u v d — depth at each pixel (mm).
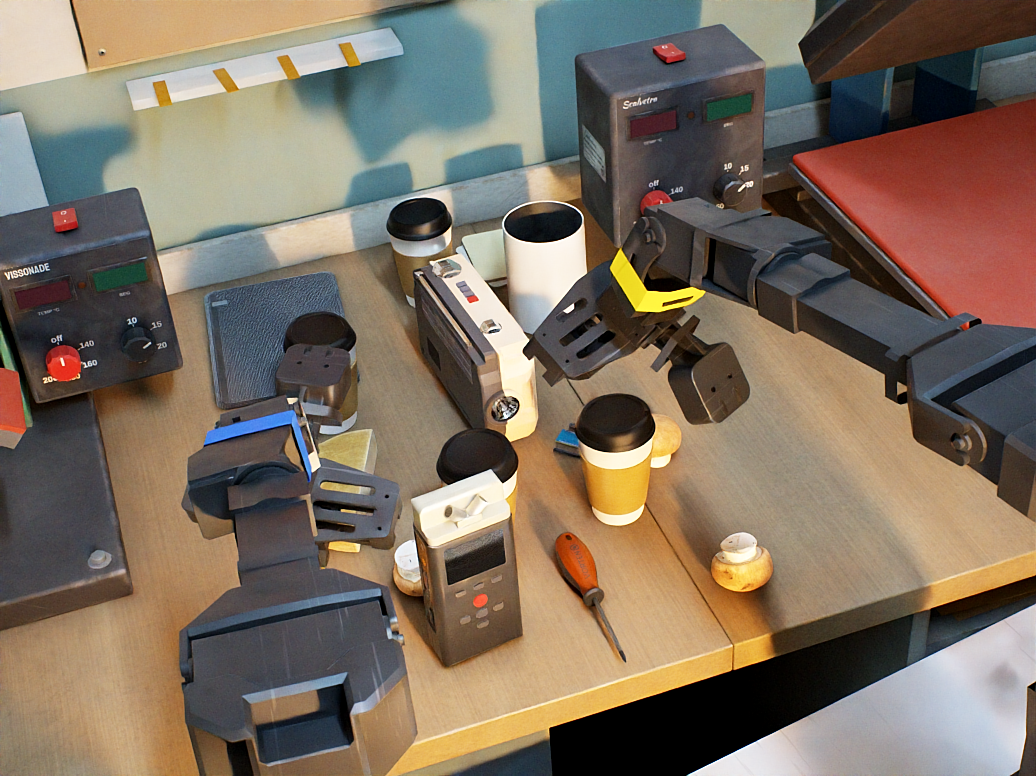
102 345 1421
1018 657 1231
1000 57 1861
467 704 1183
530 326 1547
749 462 1382
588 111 1502
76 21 1477
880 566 1269
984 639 1248
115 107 1539
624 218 1511
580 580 1253
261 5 1511
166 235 1638
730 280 981
